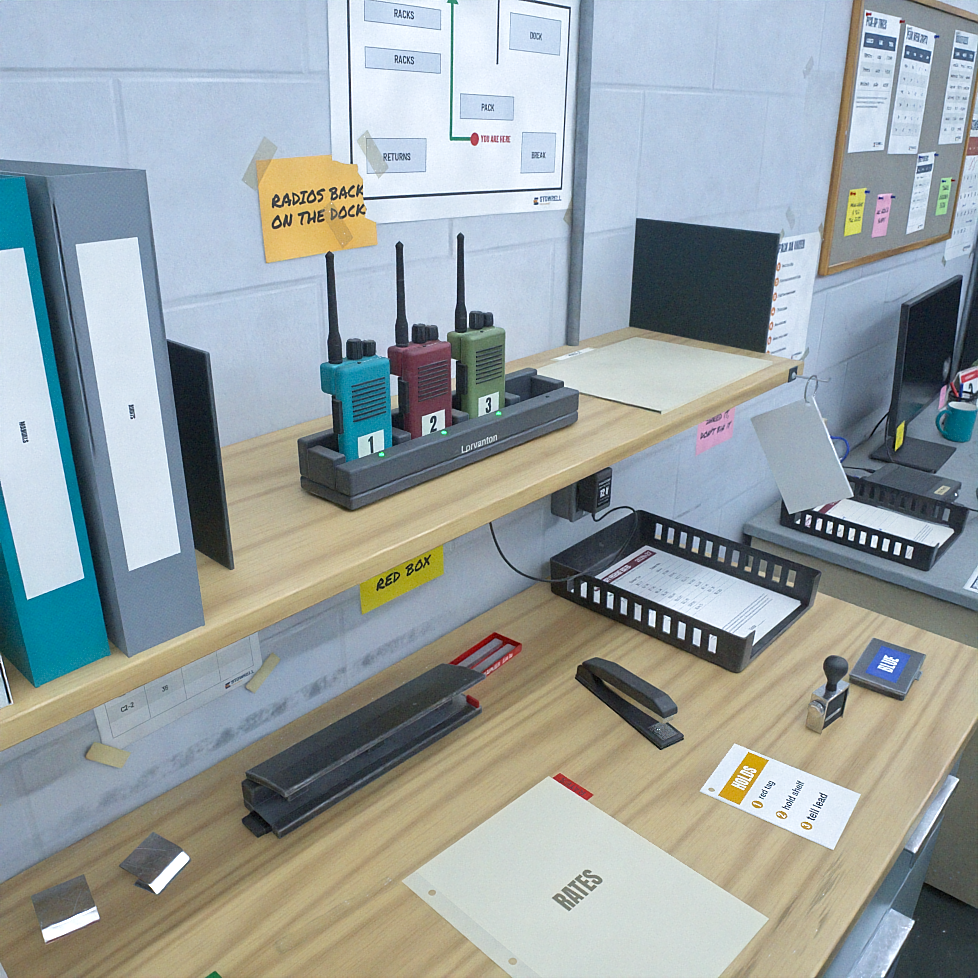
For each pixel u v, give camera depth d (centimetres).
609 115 124.8
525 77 110.0
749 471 194.9
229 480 83.8
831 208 187.2
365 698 113.3
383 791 97.9
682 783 99.3
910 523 195.0
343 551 70.8
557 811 95.2
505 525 133.1
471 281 113.3
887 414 245.9
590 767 101.7
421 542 74.0
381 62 93.5
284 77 85.7
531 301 123.3
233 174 84.7
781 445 126.0
